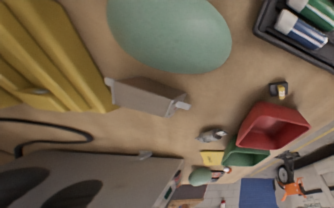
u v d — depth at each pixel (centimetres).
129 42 5.2
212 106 15.2
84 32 8.4
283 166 295.7
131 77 10.3
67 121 15.4
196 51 5.8
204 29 5.3
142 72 11.0
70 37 8.0
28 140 18.1
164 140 21.1
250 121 12.7
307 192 202.3
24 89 9.0
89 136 17.9
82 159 20.2
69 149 21.1
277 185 290.5
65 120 15.2
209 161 29.8
